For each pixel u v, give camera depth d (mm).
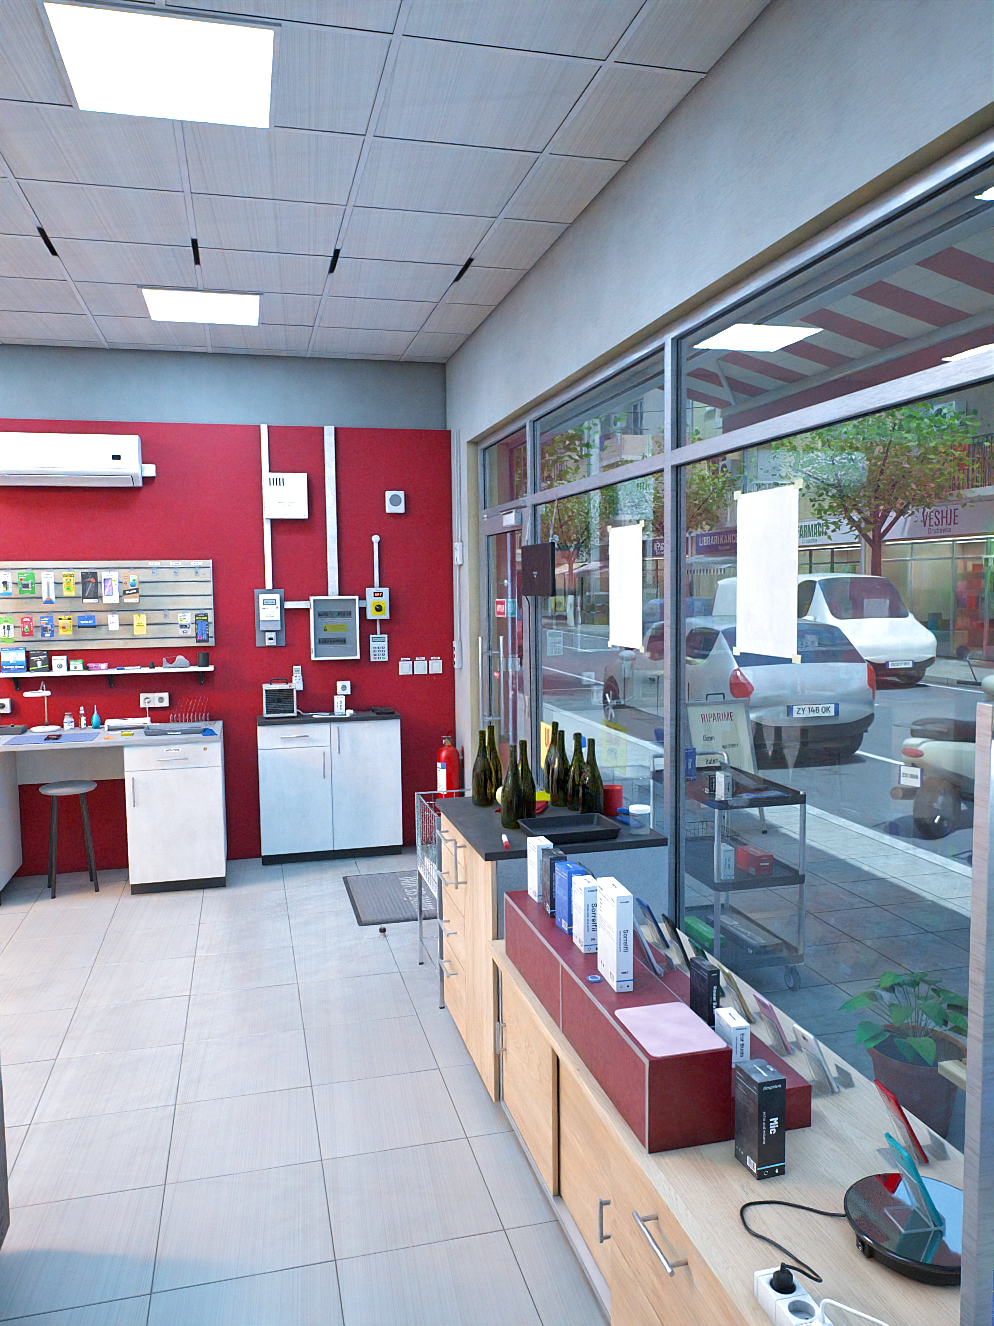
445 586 6395
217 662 6075
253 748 6169
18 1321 2313
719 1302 1601
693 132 2891
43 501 5762
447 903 3745
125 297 4886
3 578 5634
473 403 5697
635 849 3157
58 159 3305
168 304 4975
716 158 2759
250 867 6018
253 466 6040
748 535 2840
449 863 3681
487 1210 2699
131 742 5367
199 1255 2532
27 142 3176
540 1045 2656
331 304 5056
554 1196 2591
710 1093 1925
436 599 6387
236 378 6110
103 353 5910
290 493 6035
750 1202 1742
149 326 5434
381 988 4192
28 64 2704
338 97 2910
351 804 6101
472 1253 2526
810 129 2309
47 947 4720
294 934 4853
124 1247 2566
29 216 3810
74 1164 2939
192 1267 2487
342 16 2495
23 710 5820
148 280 4623
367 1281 2429
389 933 4849
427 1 2435
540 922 2662
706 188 2823
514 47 2650
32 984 4281
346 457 6176
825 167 2256
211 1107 3252
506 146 3252
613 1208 2073
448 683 6449
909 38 1965
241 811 6180
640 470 3528
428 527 6338
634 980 2267
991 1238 1128
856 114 2138
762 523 2762
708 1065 1919
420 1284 2417
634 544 3668
